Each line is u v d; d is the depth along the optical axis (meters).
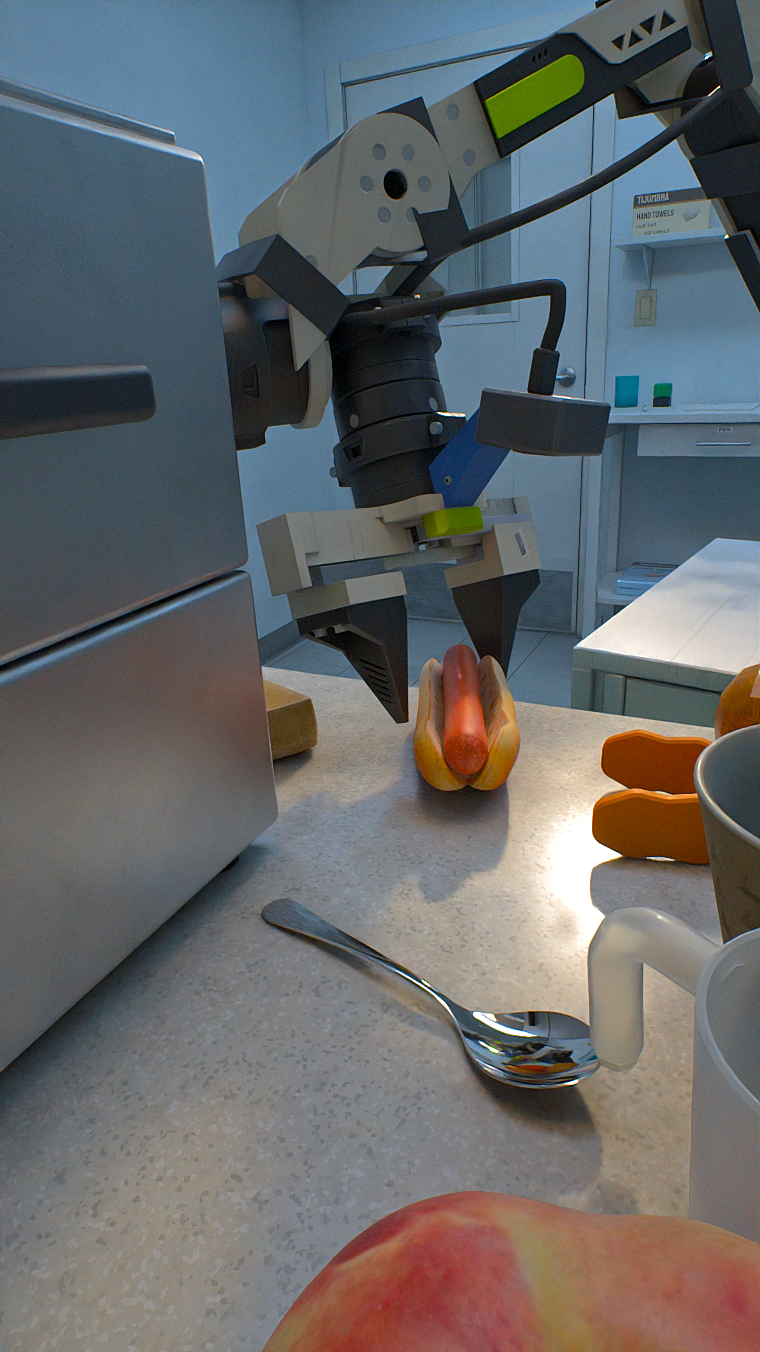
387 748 0.411
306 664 3.095
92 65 2.075
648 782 0.353
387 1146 0.202
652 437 2.440
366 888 0.302
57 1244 0.182
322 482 3.380
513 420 0.334
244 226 0.386
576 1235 0.108
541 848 0.321
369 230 0.348
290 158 2.904
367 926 0.282
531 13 2.550
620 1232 0.110
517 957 0.264
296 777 0.387
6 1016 0.210
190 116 2.421
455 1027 0.237
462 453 0.364
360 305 0.374
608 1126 0.204
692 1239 0.107
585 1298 0.099
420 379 0.384
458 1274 0.100
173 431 0.242
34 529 0.201
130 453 0.227
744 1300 0.096
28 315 0.191
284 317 0.355
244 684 0.291
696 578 0.734
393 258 0.372
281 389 0.363
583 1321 0.097
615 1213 0.183
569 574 3.161
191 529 0.255
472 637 0.448
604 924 0.189
